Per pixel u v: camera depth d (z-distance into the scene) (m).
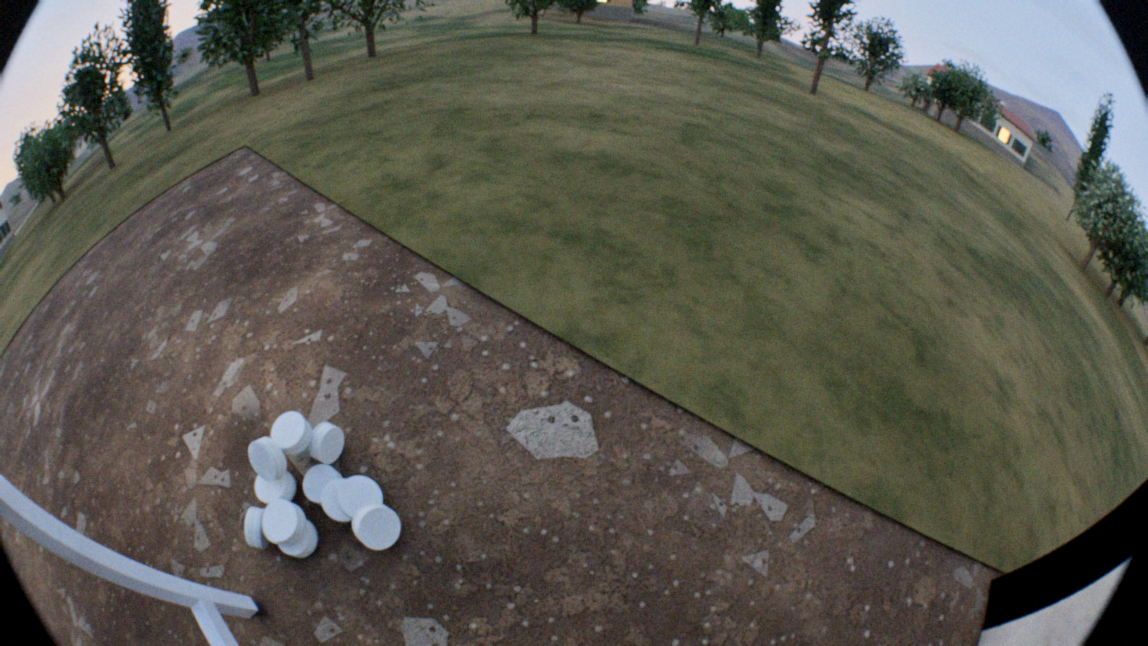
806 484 0.784
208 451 0.697
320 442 0.699
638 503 0.768
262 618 0.432
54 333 0.752
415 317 1.155
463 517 0.721
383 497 0.728
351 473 0.758
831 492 0.758
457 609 0.567
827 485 0.775
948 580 0.469
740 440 0.889
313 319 1.116
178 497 0.563
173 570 0.405
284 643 0.408
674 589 0.618
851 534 0.662
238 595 0.407
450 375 1.002
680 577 0.638
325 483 0.683
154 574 0.216
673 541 0.700
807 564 0.626
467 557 0.655
